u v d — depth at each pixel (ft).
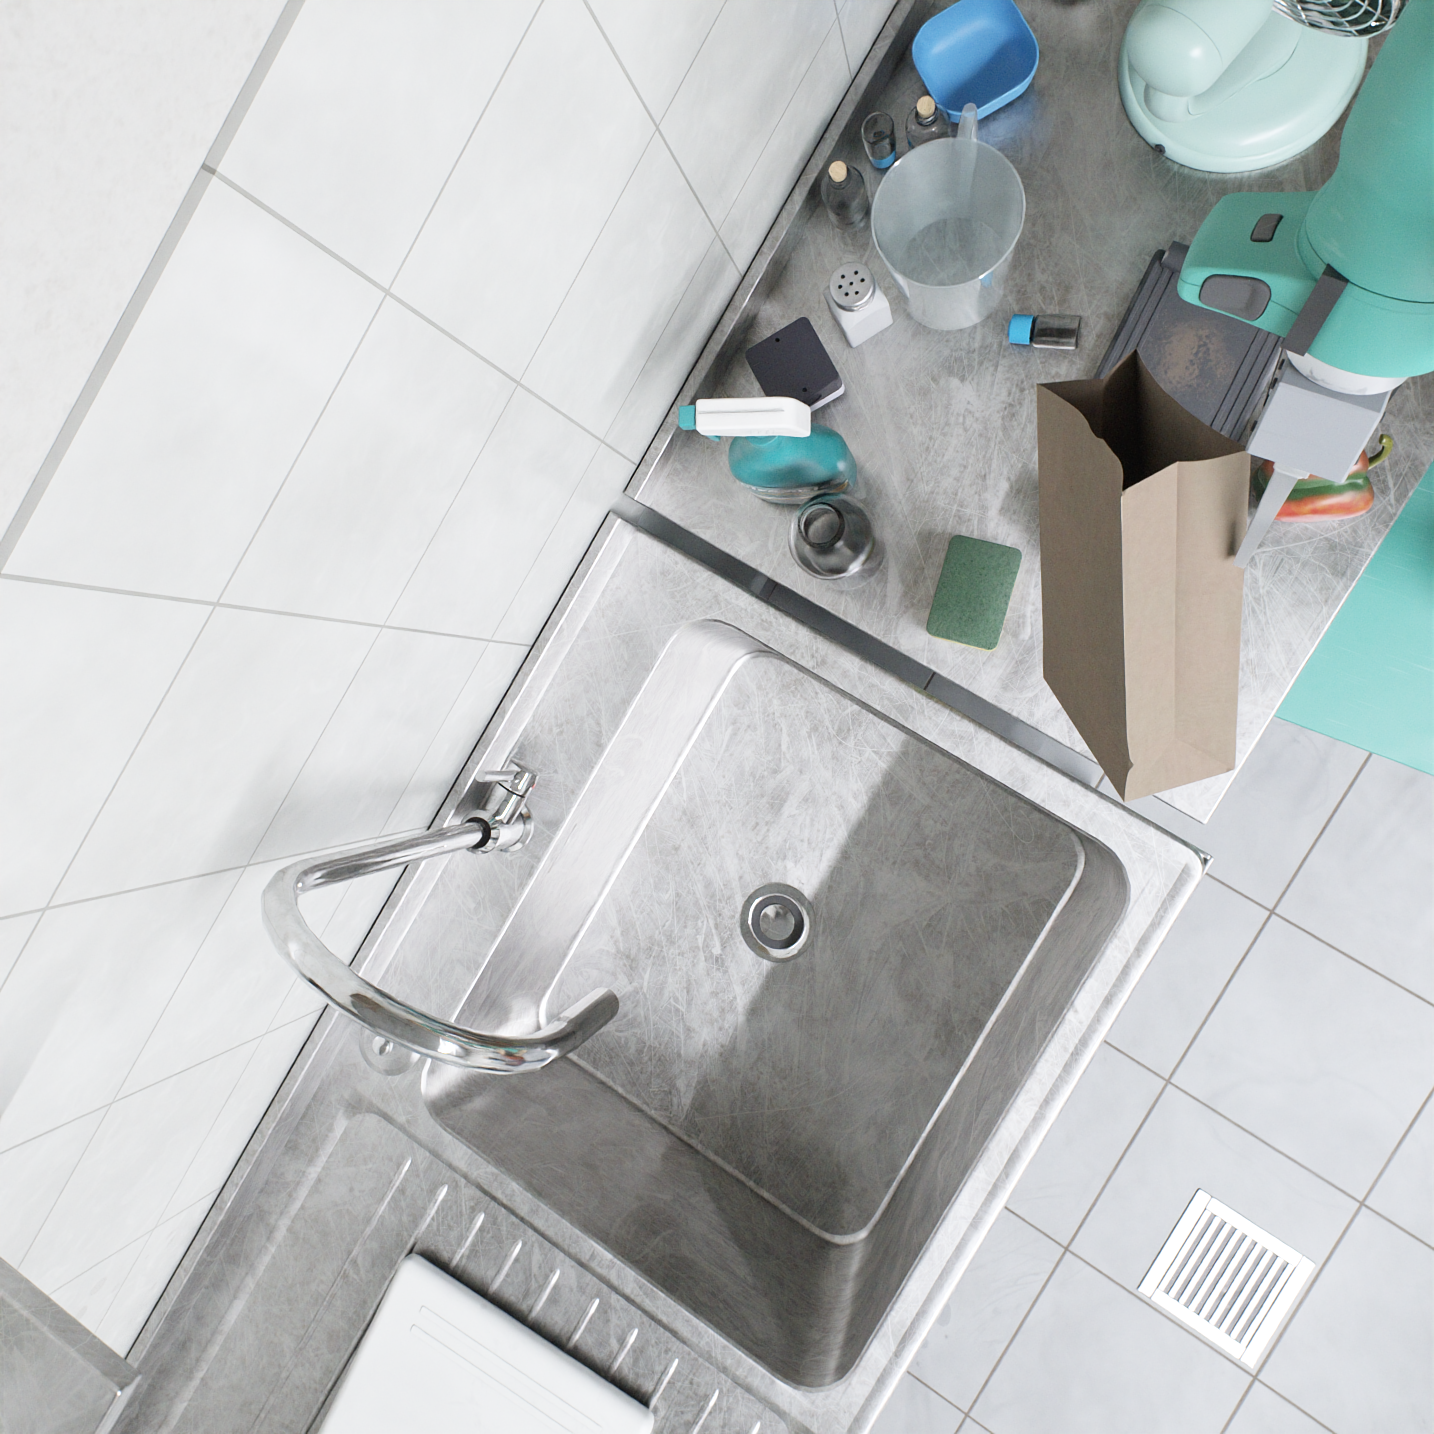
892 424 3.980
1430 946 6.239
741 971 4.919
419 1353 4.066
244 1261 4.298
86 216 1.722
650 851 5.025
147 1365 4.231
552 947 4.835
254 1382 4.288
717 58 3.042
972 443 3.923
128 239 1.804
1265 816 6.428
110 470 1.970
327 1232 4.262
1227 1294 6.336
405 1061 4.190
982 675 3.876
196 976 3.155
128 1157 3.367
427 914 4.228
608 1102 4.883
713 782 4.985
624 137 2.840
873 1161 4.773
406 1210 4.206
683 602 4.097
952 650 3.900
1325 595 3.684
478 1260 4.144
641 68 2.751
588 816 4.335
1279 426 2.172
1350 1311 6.230
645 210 3.117
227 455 2.195
